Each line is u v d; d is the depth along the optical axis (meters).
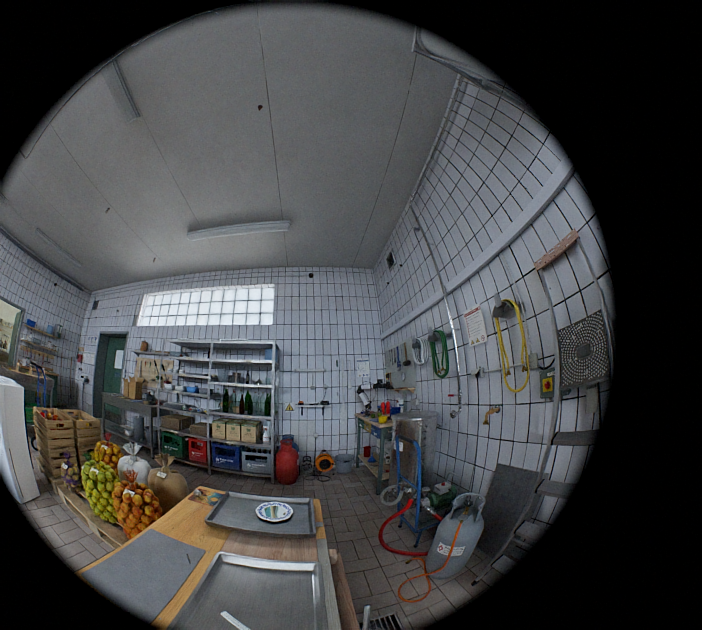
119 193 1.493
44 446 0.521
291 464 2.072
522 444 0.459
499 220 0.680
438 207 1.340
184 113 0.864
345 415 2.735
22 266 1.225
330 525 1.139
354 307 3.254
